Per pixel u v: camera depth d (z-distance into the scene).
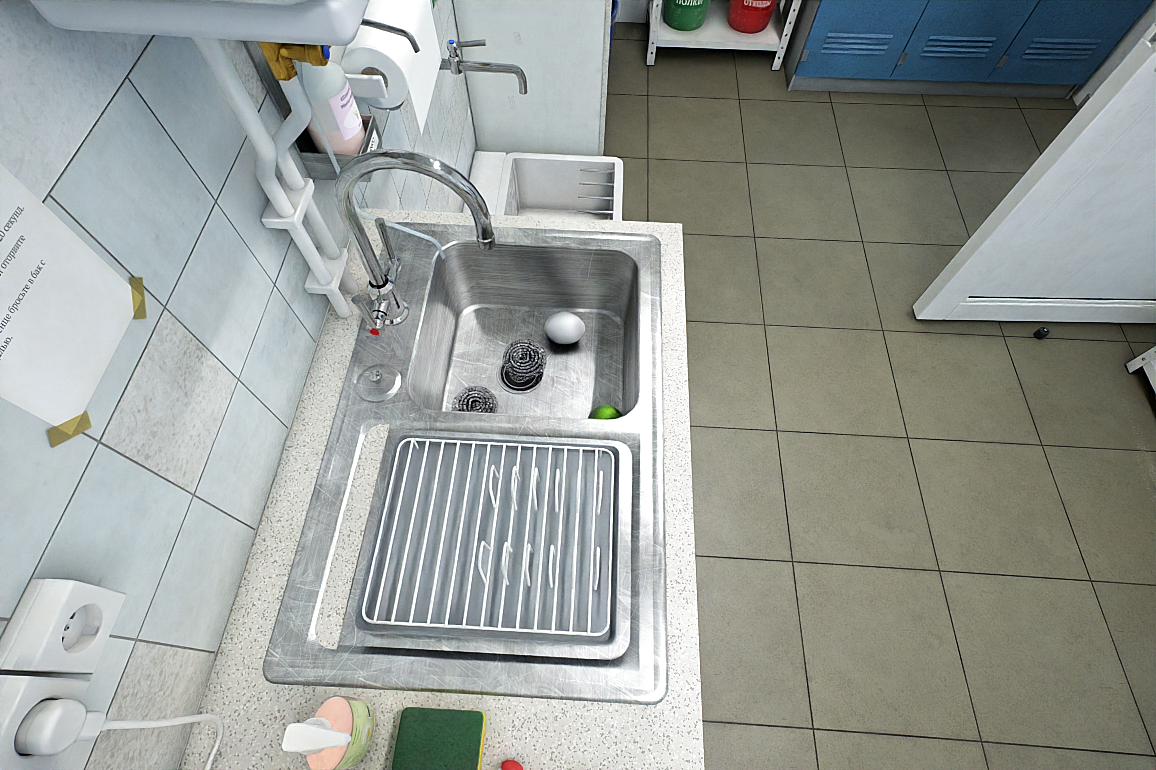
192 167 0.653
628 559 0.805
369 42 0.913
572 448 0.847
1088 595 1.620
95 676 0.561
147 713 0.630
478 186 1.975
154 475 0.618
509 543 0.777
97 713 0.498
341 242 1.034
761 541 1.677
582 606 0.770
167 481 0.640
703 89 2.640
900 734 1.457
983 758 1.437
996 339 2.015
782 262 2.168
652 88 2.640
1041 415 1.879
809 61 2.499
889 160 2.431
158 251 0.608
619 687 0.725
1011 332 2.029
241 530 0.779
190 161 0.648
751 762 1.424
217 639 0.742
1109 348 2.002
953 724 1.469
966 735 1.459
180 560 0.666
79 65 0.514
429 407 1.030
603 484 0.849
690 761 0.692
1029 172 1.544
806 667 1.524
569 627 0.757
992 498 1.746
